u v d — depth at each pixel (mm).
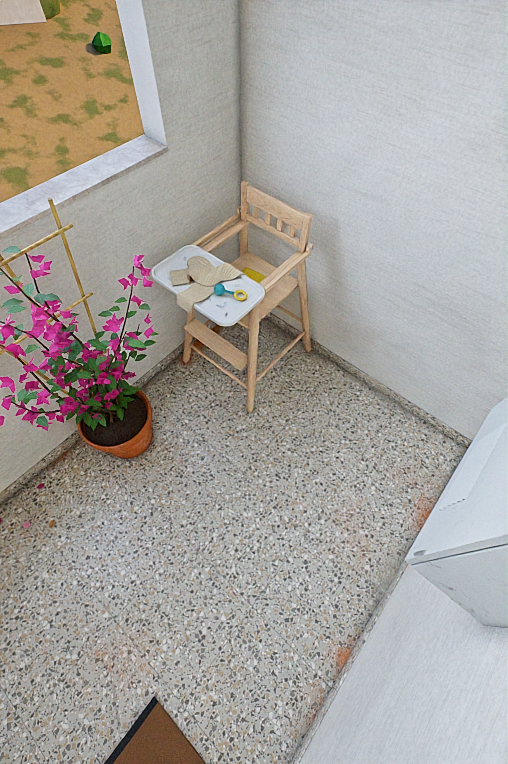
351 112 1208
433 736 745
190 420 1963
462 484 863
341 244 1576
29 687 1388
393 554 1631
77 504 1730
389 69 1067
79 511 1714
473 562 668
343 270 1662
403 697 929
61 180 1193
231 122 1480
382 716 959
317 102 1259
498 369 1471
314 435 1925
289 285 1718
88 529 1673
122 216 1335
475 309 1368
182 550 1631
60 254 1234
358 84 1143
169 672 1411
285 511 1721
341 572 1592
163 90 1189
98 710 1355
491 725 637
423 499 1758
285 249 1822
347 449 1886
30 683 1394
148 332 1253
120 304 1577
